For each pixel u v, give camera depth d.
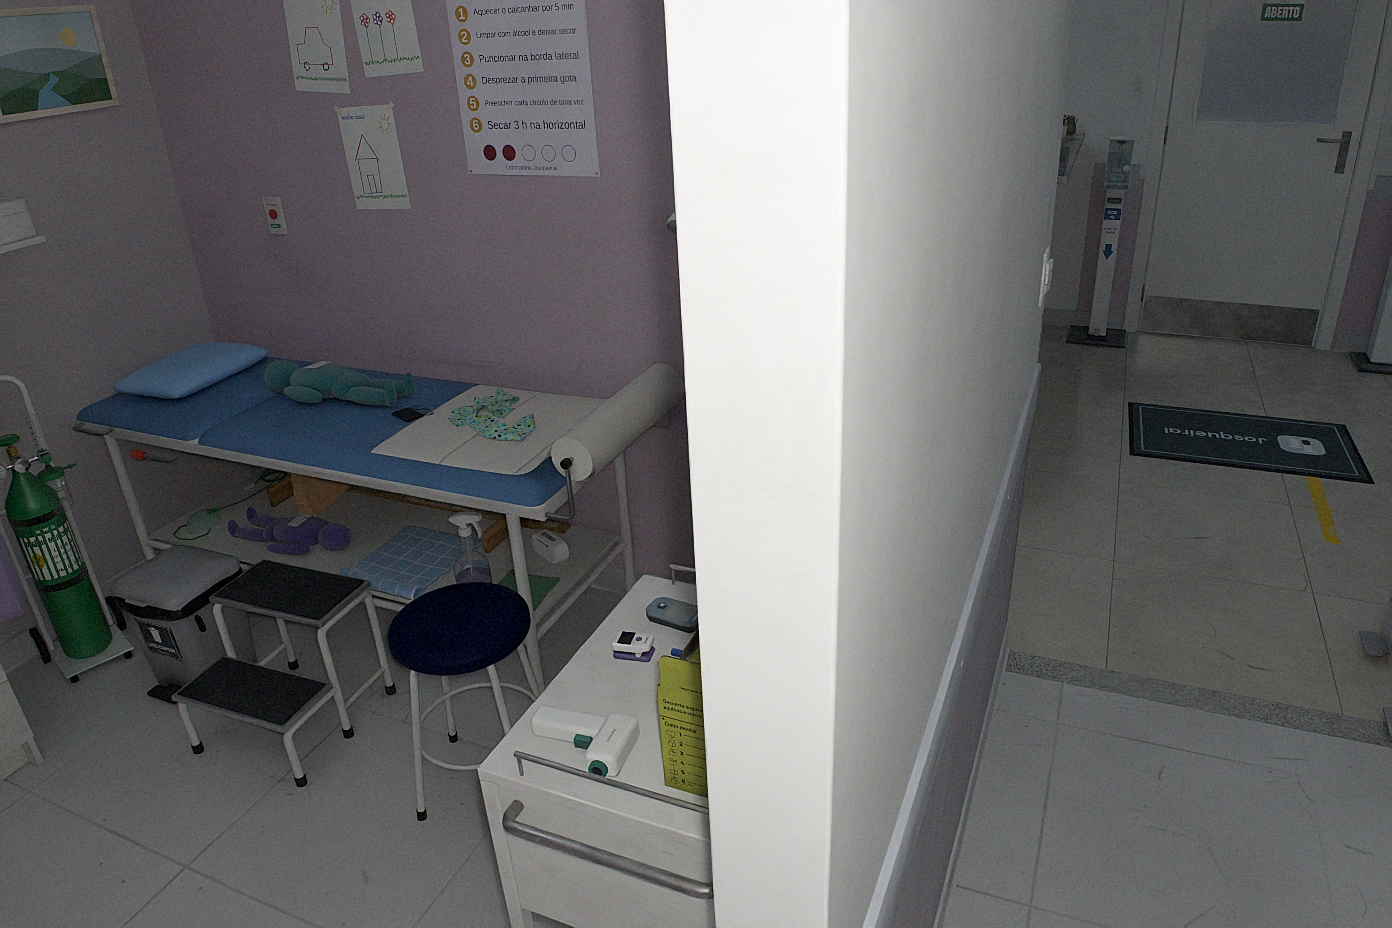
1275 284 4.761
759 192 0.508
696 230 0.532
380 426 2.569
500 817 1.281
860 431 0.597
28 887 2.065
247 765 2.413
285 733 2.277
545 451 2.374
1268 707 2.437
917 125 0.635
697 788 1.189
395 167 2.729
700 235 0.533
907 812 1.051
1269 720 2.393
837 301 0.517
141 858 2.140
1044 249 2.020
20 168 2.642
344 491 3.191
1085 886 1.977
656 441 2.774
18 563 2.696
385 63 2.594
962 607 1.385
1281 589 2.911
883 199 0.571
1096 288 4.973
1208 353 4.799
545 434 2.470
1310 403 4.183
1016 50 1.104
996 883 1.999
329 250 2.966
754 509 0.597
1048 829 2.122
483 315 2.831
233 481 3.525
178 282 3.189
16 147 2.622
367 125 2.706
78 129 2.784
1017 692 2.550
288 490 3.186
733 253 0.529
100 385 2.976
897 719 0.928
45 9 2.614
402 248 2.846
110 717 2.597
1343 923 1.847
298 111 2.785
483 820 2.224
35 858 2.141
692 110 0.504
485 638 2.049
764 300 0.534
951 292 0.871
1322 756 2.267
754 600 0.628
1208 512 3.360
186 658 2.579
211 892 2.051
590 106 2.406
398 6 2.503
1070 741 2.371
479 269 2.765
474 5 2.412
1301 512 3.327
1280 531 3.219
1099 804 2.179
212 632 2.617
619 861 1.150
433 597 2.200
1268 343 4.900
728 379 0.565
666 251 2.500
